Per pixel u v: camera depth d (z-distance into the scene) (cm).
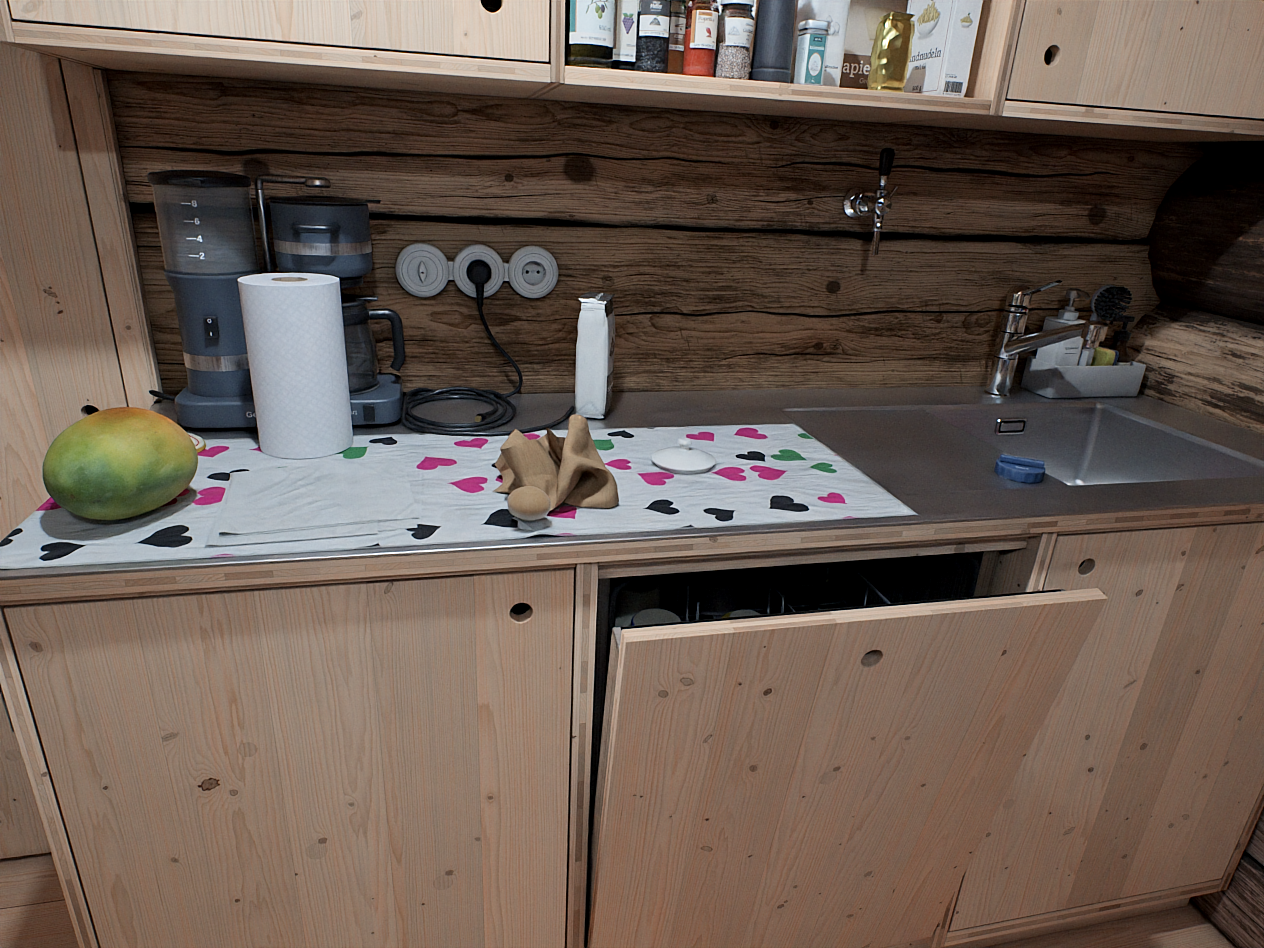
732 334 148.6
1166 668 120.7
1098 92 115.2
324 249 111.7
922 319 156.5
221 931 98.6
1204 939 149.8
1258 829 143.0
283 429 105.7
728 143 135.8
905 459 121.0
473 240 132.4
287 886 98.3
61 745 84.5
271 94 117.8
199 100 116.2
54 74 109.2
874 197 136.0
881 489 107.3
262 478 98.9
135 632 81.7
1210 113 120.5
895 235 153.7
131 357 124.6
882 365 158.4
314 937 102.3
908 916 127.3
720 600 139.9
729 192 138.7
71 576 77.1
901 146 142.6
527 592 90.4
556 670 95.3
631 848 100.5
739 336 149.1
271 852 95.8
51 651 80.4
